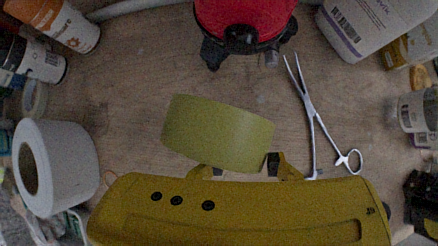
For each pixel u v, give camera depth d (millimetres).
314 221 78
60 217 234
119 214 91
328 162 223
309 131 230
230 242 78
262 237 78
